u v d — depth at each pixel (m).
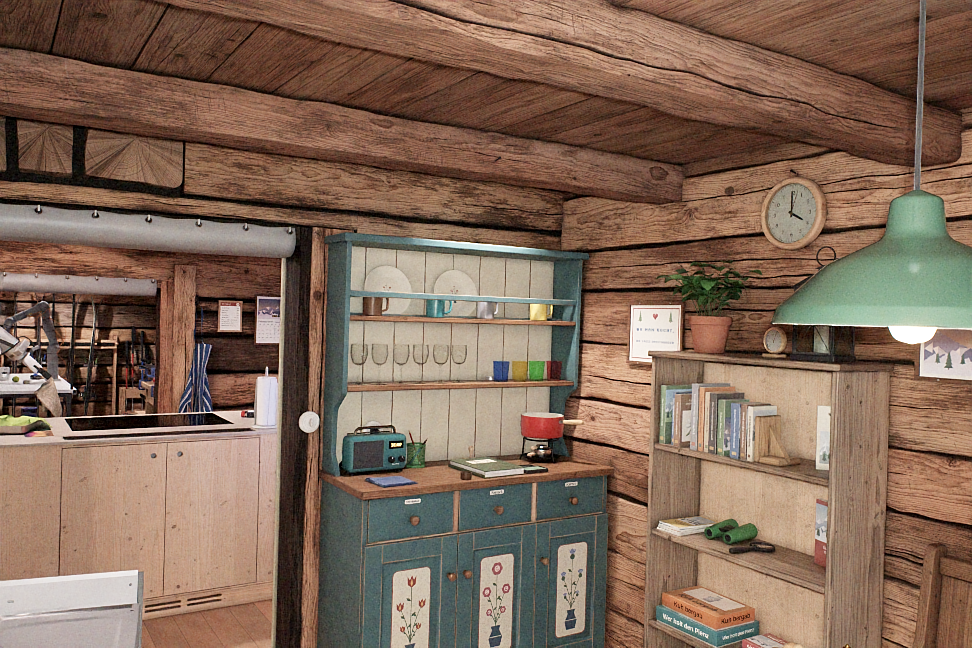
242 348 6.123
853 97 2.031
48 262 5.413
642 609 3.388
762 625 2.847
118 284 5.619
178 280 5.810
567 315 3.787
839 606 2.358
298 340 3.225
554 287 3.879
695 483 3.094
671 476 3.024
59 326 8.950
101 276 5.593
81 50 2.016
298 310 3.223
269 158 3.157
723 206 3.059
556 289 3.865
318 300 3.269
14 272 5.311
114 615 1.742
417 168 2.699
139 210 2.937
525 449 3.818
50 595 1.996
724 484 3.007
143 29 1.855
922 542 2.386
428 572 3.057
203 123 2.241
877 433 2.441
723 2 1.594
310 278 3.247
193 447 4.012
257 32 1.851
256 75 2.189
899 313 0.871
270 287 6.227
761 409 2.638
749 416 2.627
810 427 2.698
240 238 3.069
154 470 3.916
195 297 5.917
